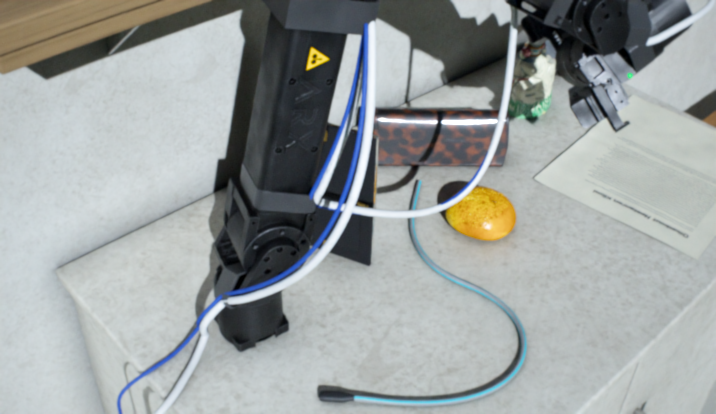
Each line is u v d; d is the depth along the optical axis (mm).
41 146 768
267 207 680
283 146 653
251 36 886
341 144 656
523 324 794
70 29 565
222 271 739
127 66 795
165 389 720
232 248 768
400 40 1058
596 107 868
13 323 840
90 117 793
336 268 853
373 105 604
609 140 1054
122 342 763
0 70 543
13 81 715
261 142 660
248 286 705
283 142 651
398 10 1028
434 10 1076
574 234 903
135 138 844
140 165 865
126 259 856
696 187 976
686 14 732
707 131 1083
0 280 804
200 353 746
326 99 643
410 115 977
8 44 536
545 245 888
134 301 807
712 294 926
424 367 749
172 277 836
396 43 1056
